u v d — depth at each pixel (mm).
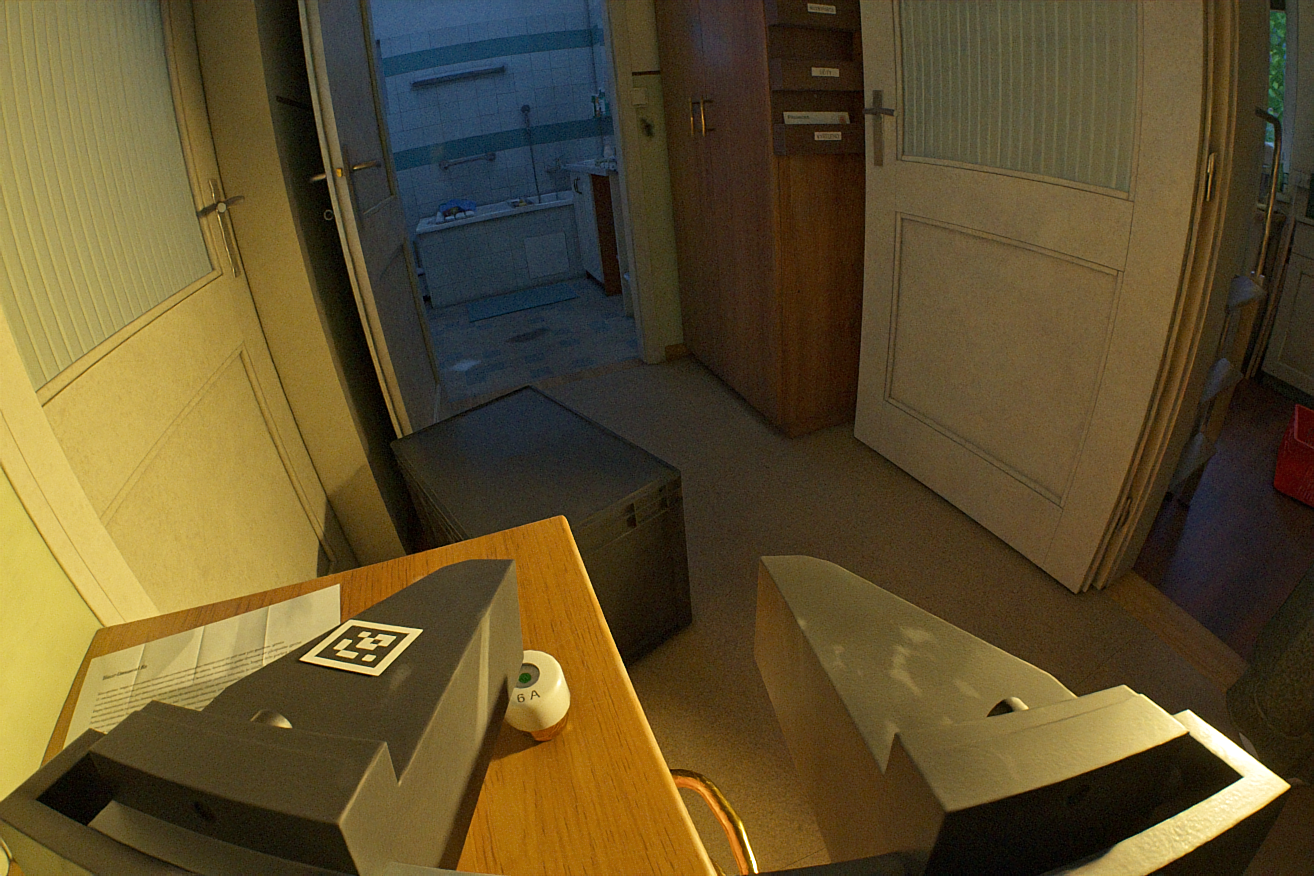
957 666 76
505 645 108
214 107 833
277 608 309
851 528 1518
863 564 1393
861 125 1445
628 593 1117
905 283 1504
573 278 4099
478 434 1281
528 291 3901
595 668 268
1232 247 769
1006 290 1195
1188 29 574
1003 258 1174
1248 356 2182
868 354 1721
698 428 2063
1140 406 926
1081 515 1123
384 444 1551
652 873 177
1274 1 1399
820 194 1570
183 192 764
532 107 4037
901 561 1383
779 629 105
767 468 1808
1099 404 1021
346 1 1201
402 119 3733
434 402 1954
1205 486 1416
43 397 380
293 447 1141
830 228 1632
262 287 1035
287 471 1103
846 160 1547
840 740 69
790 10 1232
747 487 1731
